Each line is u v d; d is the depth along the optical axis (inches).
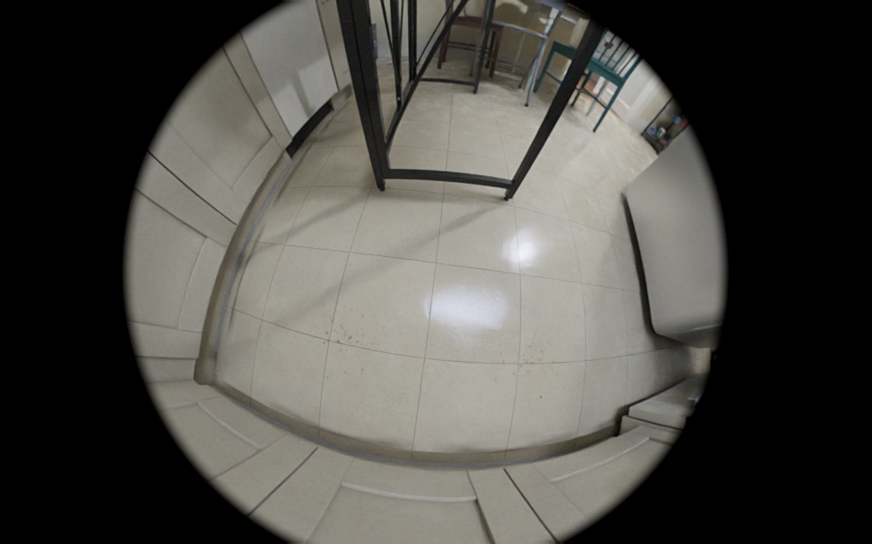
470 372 14.95
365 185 21.49
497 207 20.90
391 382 14.49
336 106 29.38
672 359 13.94
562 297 17.41
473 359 15.34
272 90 12.72
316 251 18.34
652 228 16.25
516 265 18.46
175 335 7.62
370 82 9.28
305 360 14.64
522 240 19.51
